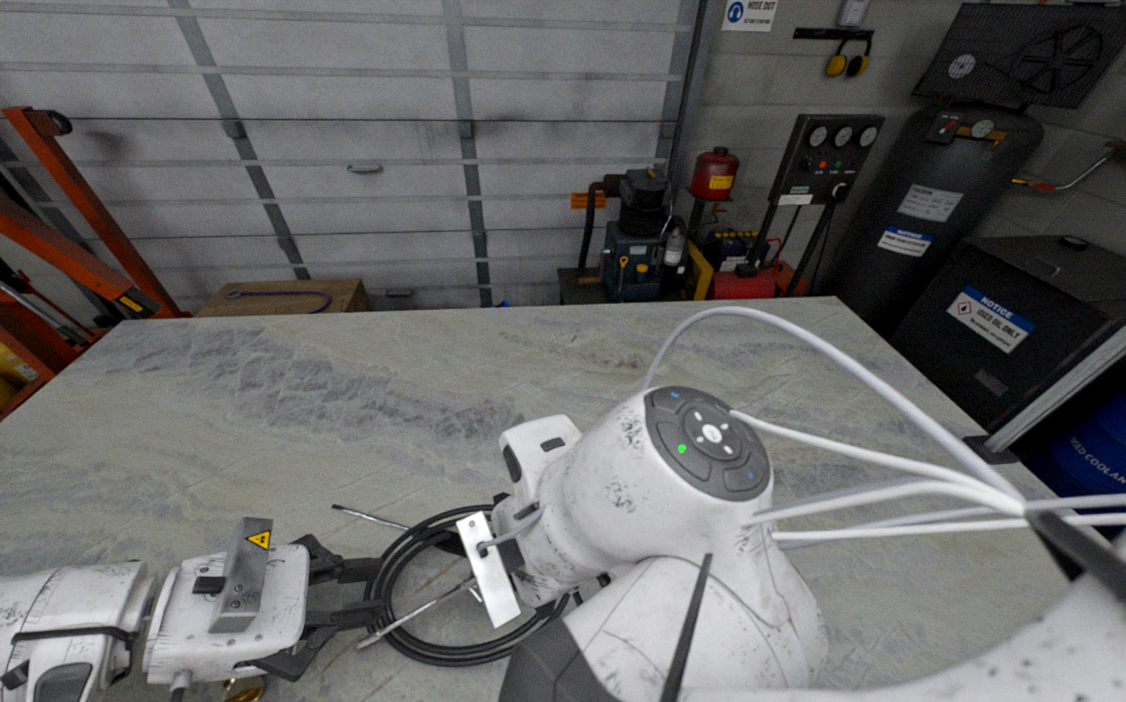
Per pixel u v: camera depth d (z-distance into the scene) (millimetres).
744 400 850
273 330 982
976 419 1731
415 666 497
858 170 1505
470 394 841
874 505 677
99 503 642
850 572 595
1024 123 1682
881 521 197
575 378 886
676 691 125
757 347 985
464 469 707
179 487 666
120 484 667
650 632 173
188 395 817
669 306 1109
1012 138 1671
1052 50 1562
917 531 169
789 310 1111
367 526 626
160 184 1910
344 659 500
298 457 716
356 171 1931
